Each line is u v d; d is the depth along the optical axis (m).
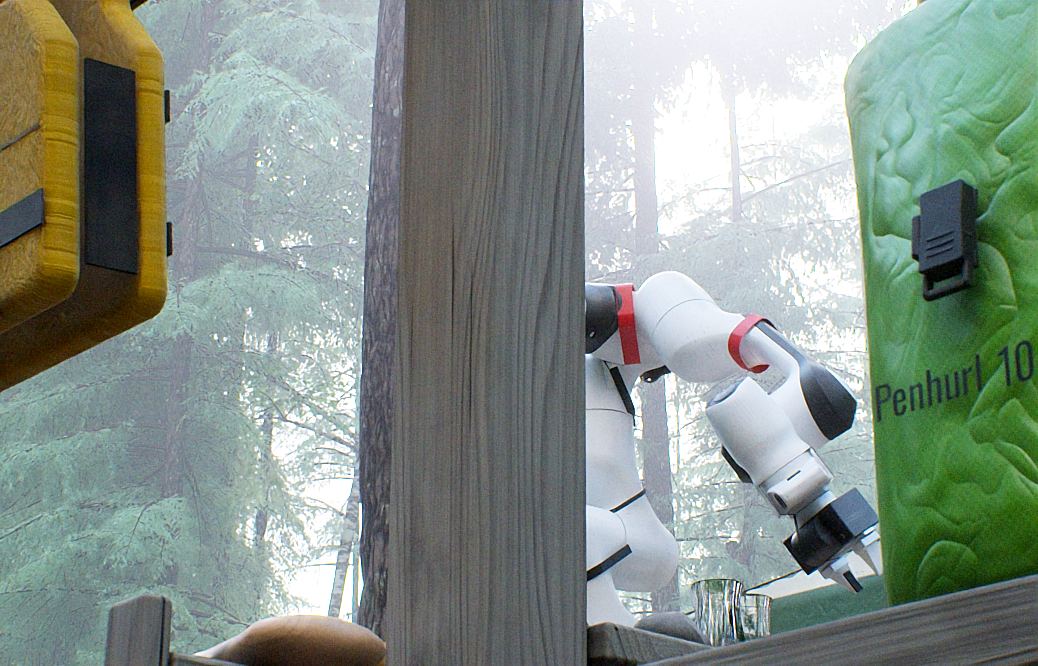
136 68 1.556
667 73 28.287
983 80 0.976
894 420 0.955
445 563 1.279
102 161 1.508
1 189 1.509
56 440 24.014
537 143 1.388
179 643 22.644
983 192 0.943
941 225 0.929
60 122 1.490
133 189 1.520
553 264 1.367
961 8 1.020
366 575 7.616
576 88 1.429
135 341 24.528
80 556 24.102
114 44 1.580
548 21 1.428
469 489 1.280
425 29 1.439
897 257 0.977
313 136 25.462
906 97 1.019
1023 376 0.899
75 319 1.557
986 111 0.963
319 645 1.152
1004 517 0.886
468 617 1.250
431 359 1.341
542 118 1.398
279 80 23.839
